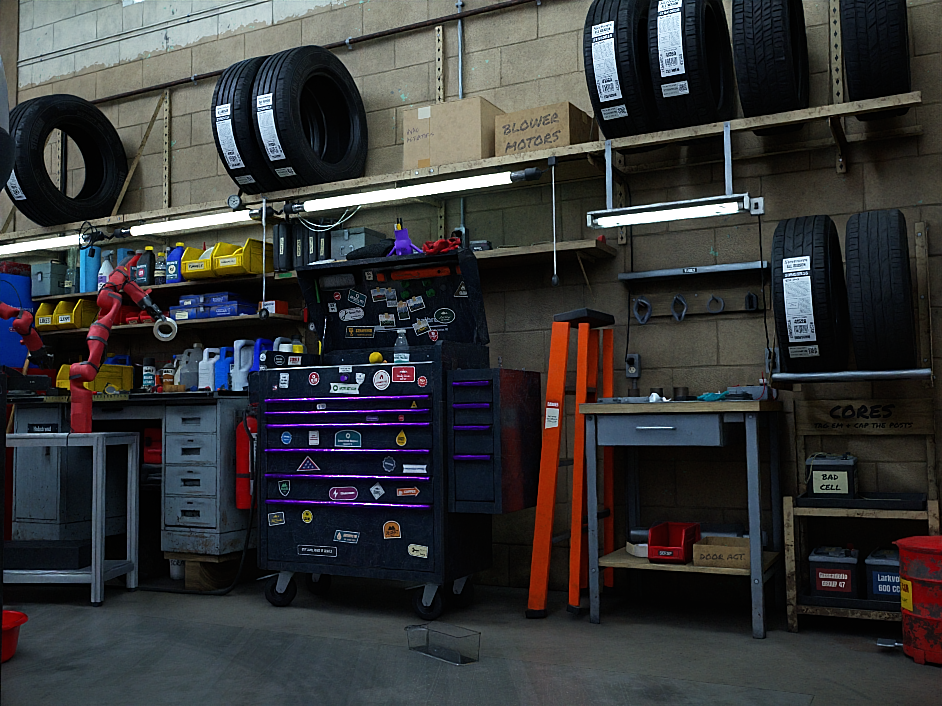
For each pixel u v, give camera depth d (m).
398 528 3.677
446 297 4.128
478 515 3.854
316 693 2.725
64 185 5.906
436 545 3.591
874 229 3.179
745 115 3.541
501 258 4.200
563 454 4.275
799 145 3.843
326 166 4.495
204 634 3.494
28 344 4.552
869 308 3.109
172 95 5.539
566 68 4.374
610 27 3.584
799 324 3.218
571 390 3.796
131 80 5.705
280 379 3.985
